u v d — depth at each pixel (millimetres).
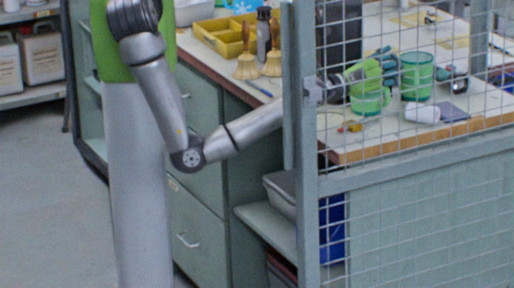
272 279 3912
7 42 5709
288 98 2930
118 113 3237
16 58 5698
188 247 4078
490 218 3376
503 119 3277
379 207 3193
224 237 3883
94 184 5135
